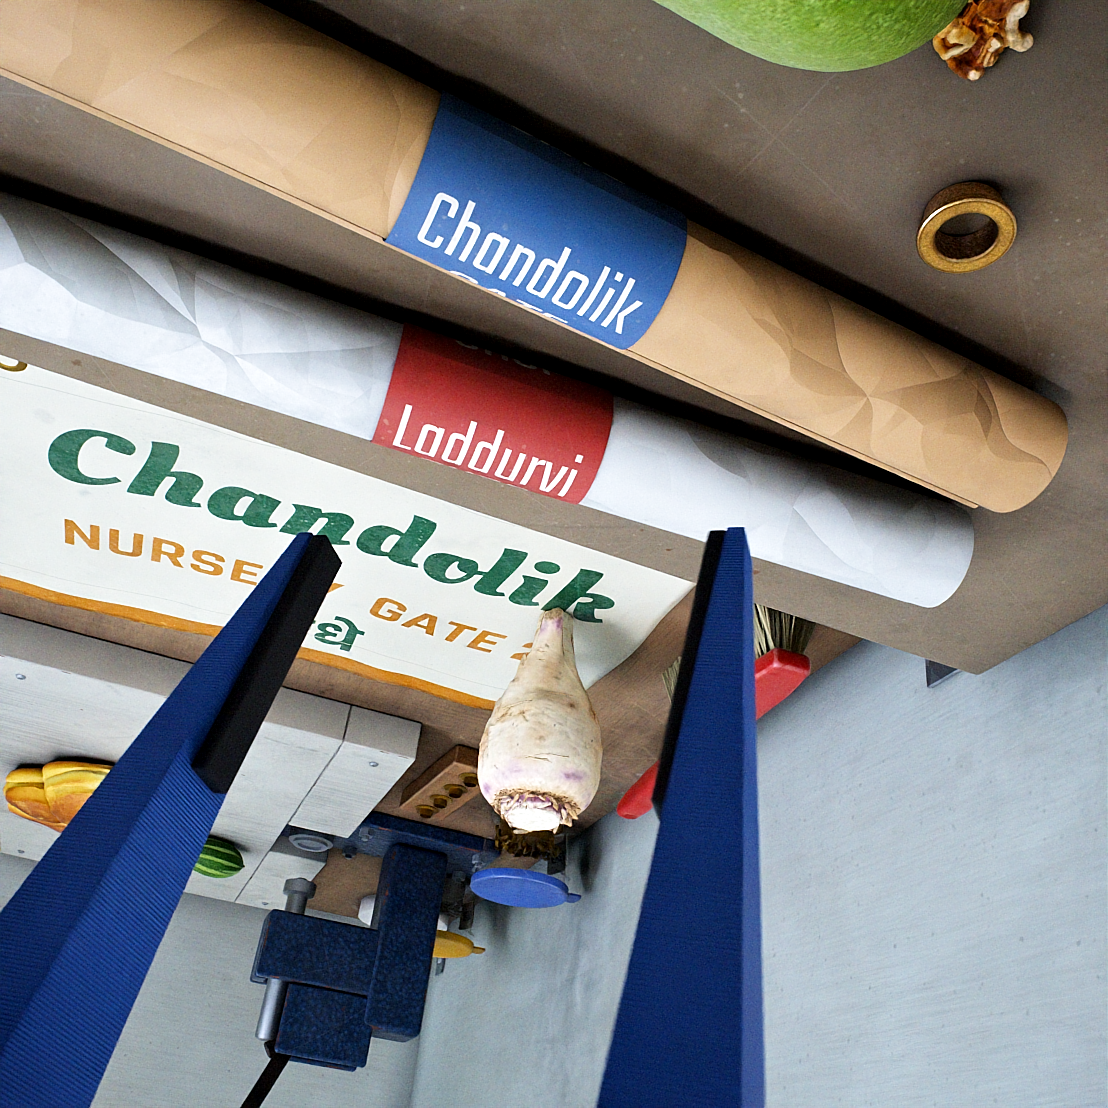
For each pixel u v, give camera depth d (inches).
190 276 16.39
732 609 4.14
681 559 22.93
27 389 25.60
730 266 14.95
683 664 4.07
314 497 28.02
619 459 17.88
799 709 34.20
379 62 13.69
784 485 18.57
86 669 35.50
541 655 29.32
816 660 32.33
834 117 14.16
